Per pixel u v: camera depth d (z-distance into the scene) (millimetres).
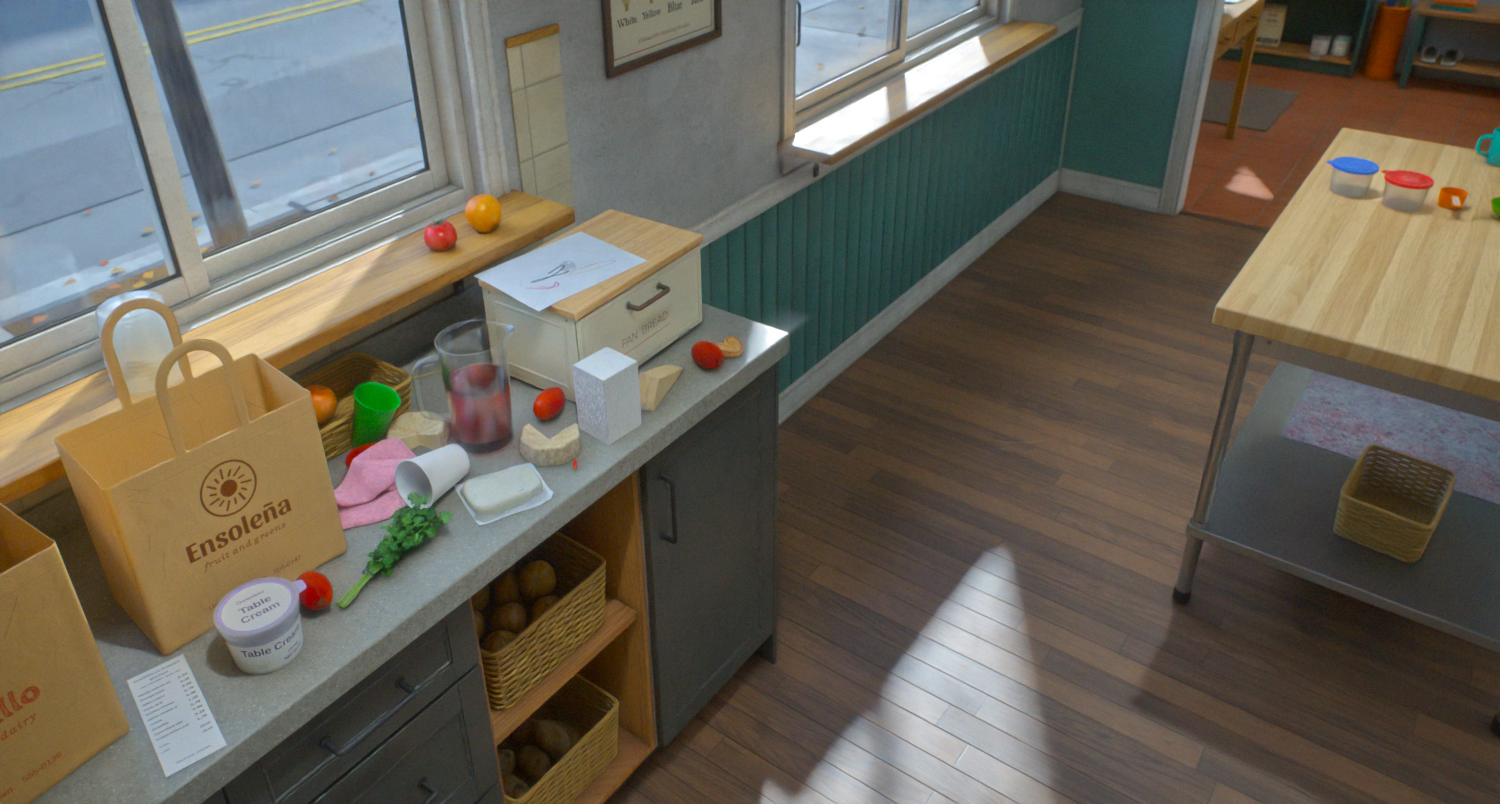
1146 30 4898
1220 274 4616
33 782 1357
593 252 2201
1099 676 2738
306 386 2089
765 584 2634
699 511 2287
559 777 2242
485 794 1956
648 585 2226
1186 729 2590
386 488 1854
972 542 3189
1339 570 2663
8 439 1625
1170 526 3225
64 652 1346
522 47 2328
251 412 1754
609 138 2647
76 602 1342
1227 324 2506
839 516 3310
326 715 1580
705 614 2437
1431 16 6738
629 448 1977
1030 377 3957
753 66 3050
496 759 1946
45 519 1772
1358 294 2533
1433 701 2639
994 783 2477
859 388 3927
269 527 1632
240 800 1494
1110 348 4117
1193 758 2519
